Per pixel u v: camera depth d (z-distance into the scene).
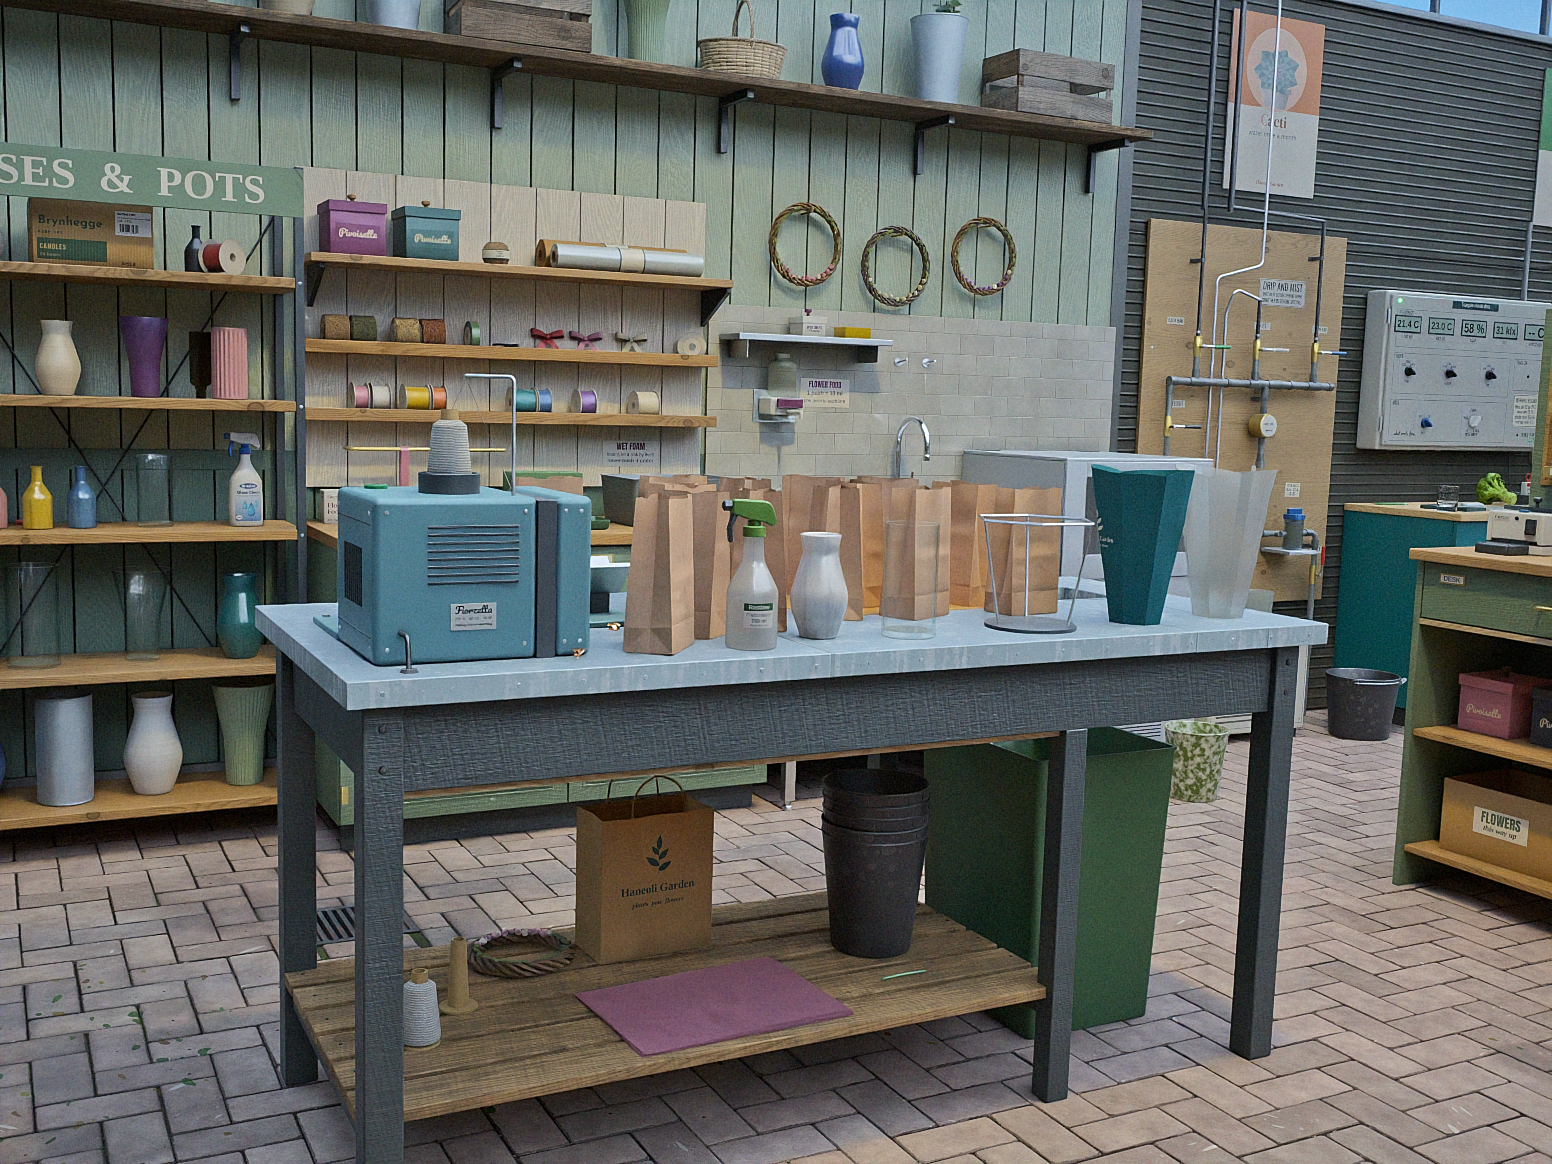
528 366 4.899
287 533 4.285
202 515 4.519
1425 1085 3.006
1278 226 6.320
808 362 5.369
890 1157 2.658
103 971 3.392
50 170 3.903
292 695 2.777
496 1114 2.775
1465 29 6.690
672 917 2.989
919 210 5.523
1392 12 6.450
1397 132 6.568
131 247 4.098
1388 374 6.536
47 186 3.905
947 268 5.605
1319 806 5.108
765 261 5.263
